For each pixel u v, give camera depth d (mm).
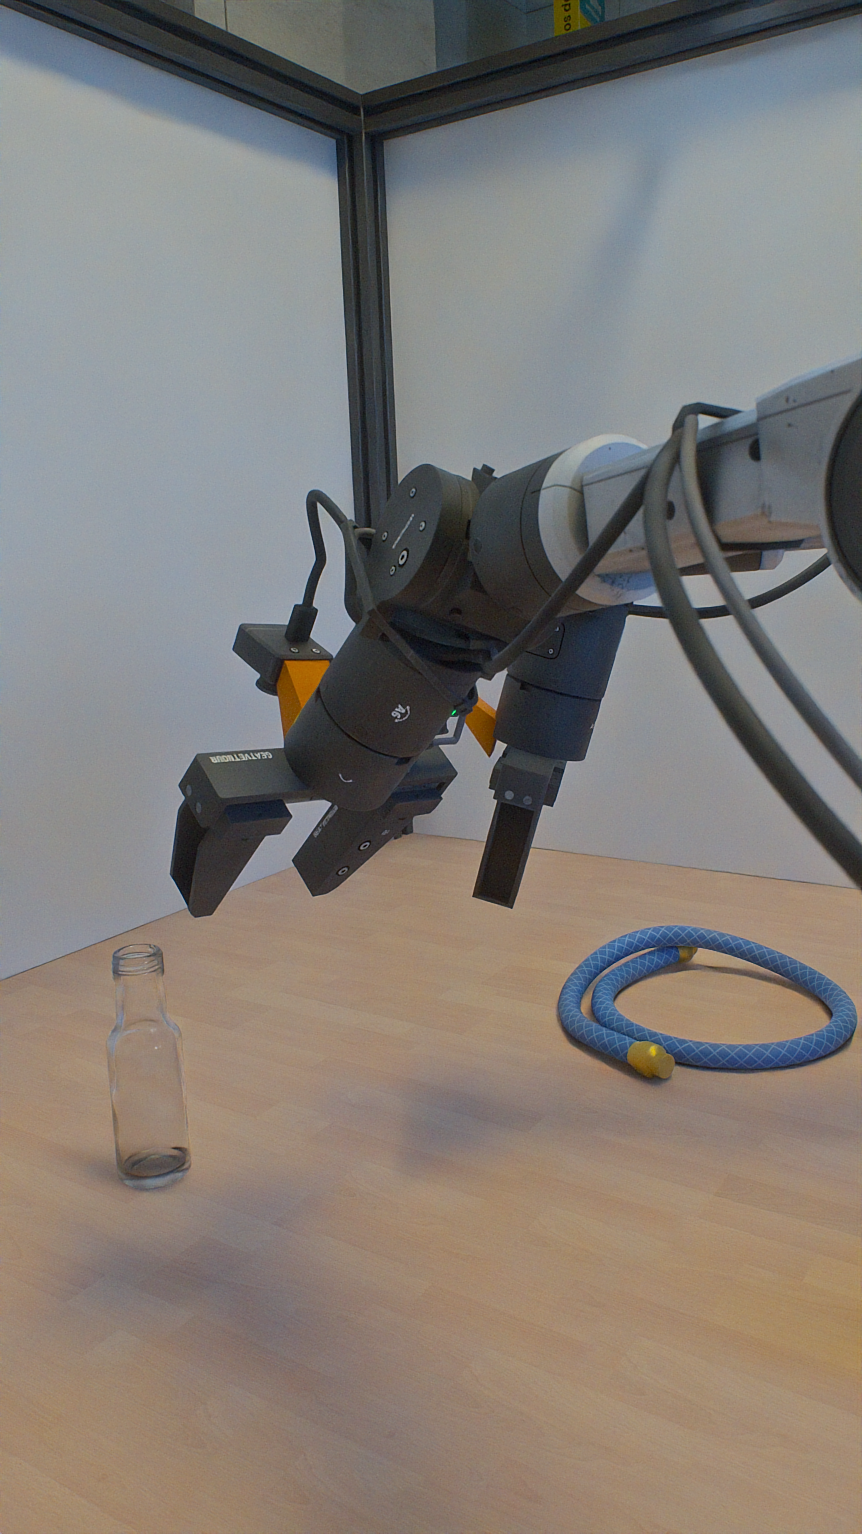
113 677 1124
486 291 1308
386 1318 572
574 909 1173
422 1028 906
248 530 1264
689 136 1158
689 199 1169
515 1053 856
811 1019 893
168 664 1182
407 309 1368
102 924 1135
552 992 966
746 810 1250
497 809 659
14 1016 962
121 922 1155
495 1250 623
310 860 633
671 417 1219
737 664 1227
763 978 977
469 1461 482
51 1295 601
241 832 524
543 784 618
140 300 1118
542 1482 470
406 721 510
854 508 269
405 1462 483
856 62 1066
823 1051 822
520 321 1292
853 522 270
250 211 1231
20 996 1004
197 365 1185
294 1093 808
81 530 1080
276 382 1284
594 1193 672
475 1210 660
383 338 1375
